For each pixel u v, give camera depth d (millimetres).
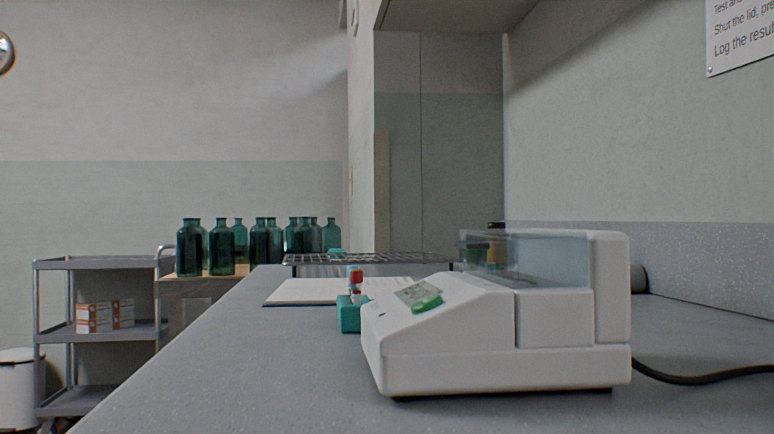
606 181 1094
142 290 3460
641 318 704
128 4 3451
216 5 3500
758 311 694
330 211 3566
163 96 3470
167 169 3473
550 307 395
